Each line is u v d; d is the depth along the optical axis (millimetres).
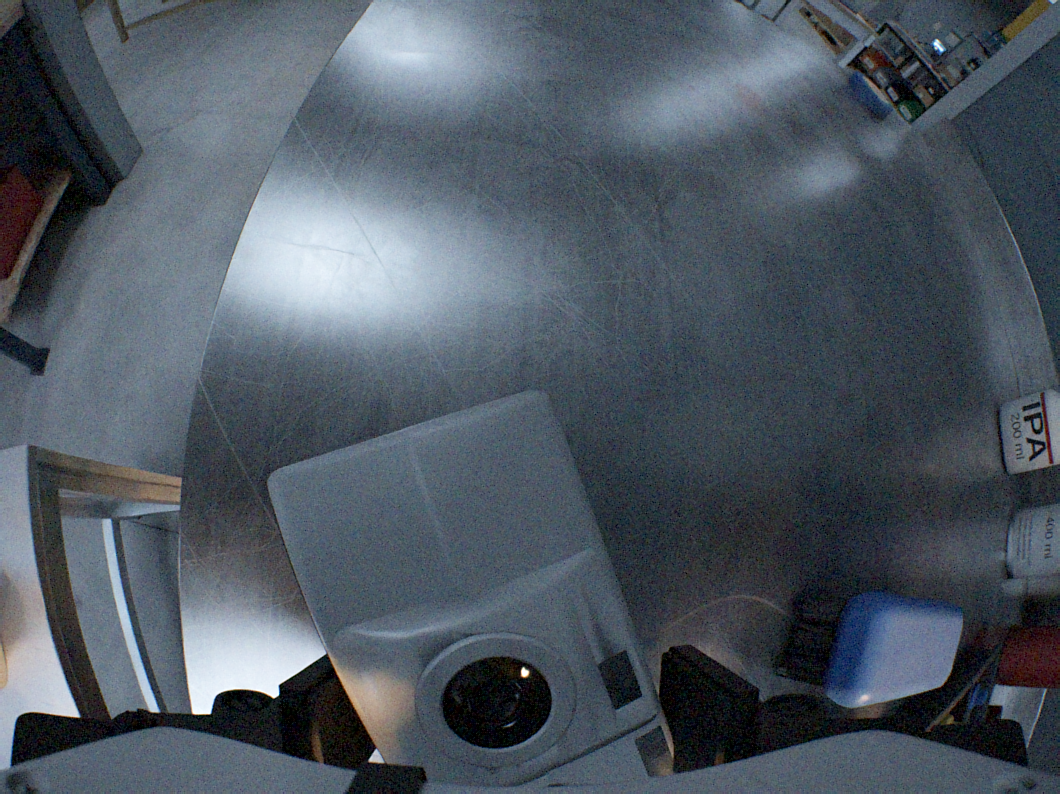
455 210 134
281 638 94
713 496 133
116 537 624
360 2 1299
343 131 132
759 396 147
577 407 128
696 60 202
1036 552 164
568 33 178
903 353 184
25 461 196
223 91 1043
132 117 925
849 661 94
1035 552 165
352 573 73
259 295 112
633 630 84
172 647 697
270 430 106
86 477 300
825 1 827
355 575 73
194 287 904
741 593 128
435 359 121
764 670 124
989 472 202
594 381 132
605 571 82
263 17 1170
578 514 85
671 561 125
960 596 166
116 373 797
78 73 419
